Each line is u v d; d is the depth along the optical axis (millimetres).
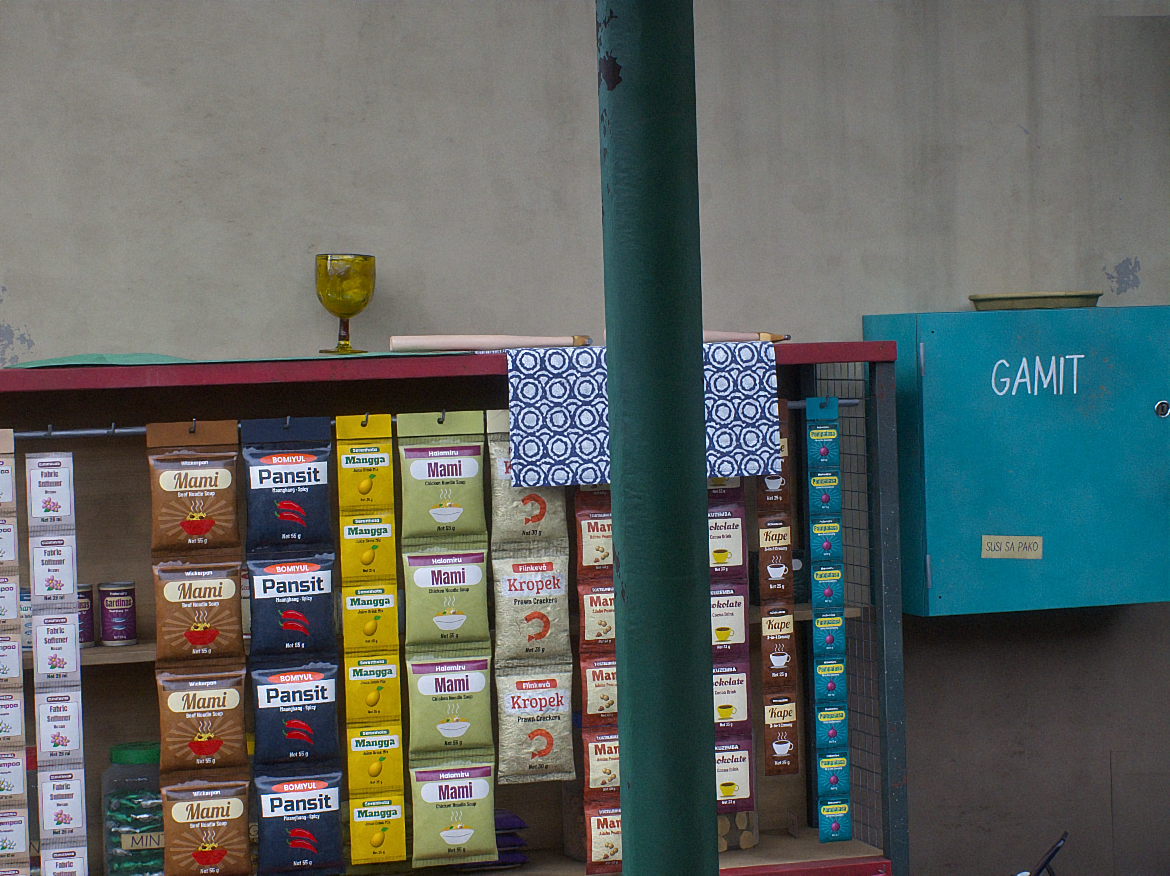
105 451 4293
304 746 4078
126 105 4300
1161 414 4566
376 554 4112
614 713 4217
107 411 4292
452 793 4139
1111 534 4527
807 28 4607
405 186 4424
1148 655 4805
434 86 4434
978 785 4721
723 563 4262
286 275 4374
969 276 4697
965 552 4457
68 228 4279
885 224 4653
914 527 4478
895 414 4297
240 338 4356
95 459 4289
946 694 4701
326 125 4387
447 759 4152
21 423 4256
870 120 4642
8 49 4248
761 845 4464
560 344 4317
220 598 4036
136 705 4314
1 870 3973
